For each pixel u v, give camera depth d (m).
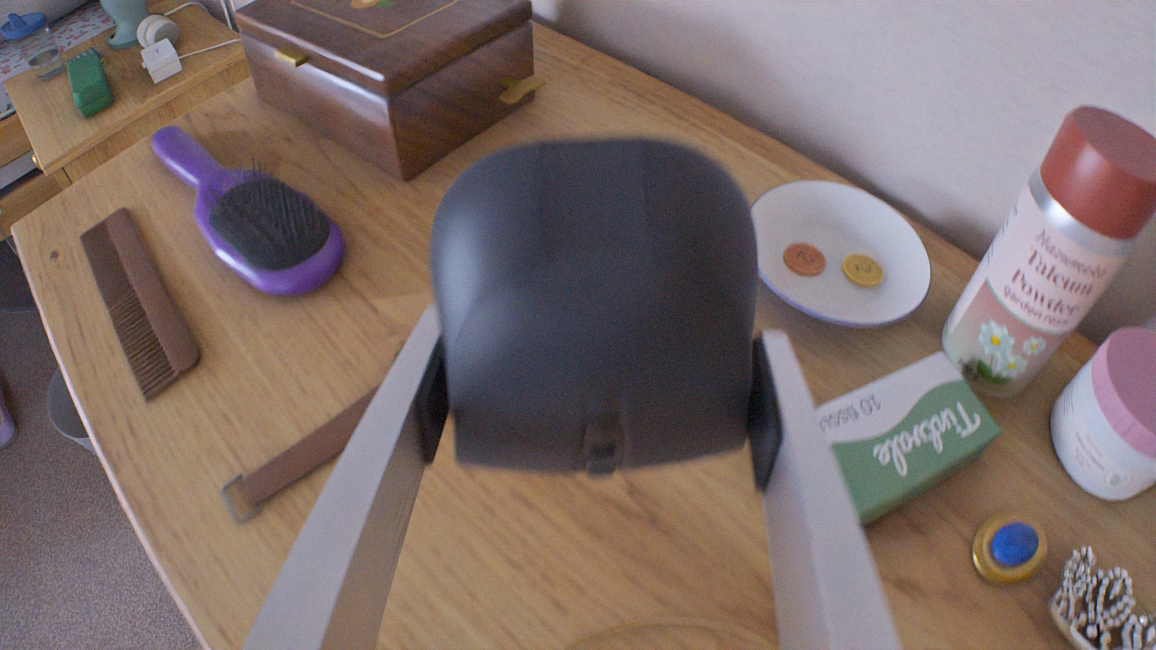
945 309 0.358
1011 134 0.338
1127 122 0.230
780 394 0.133
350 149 0.430
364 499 0.105
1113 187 0.213
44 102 0.952
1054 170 0.238
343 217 0.394
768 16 0.415
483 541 0.275
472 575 0.266
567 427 0.129
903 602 0.257
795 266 0.361
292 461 0.292
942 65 0.347
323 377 0.324
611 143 0.121
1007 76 0.320
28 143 1.159
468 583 0.264
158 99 0.939
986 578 0.261
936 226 0.416
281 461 0.292
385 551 0.113
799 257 0.365
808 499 0.110
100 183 0.423
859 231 0.378
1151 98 0.264
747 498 0.289
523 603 0.259
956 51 0.335
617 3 0.500
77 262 0.373
